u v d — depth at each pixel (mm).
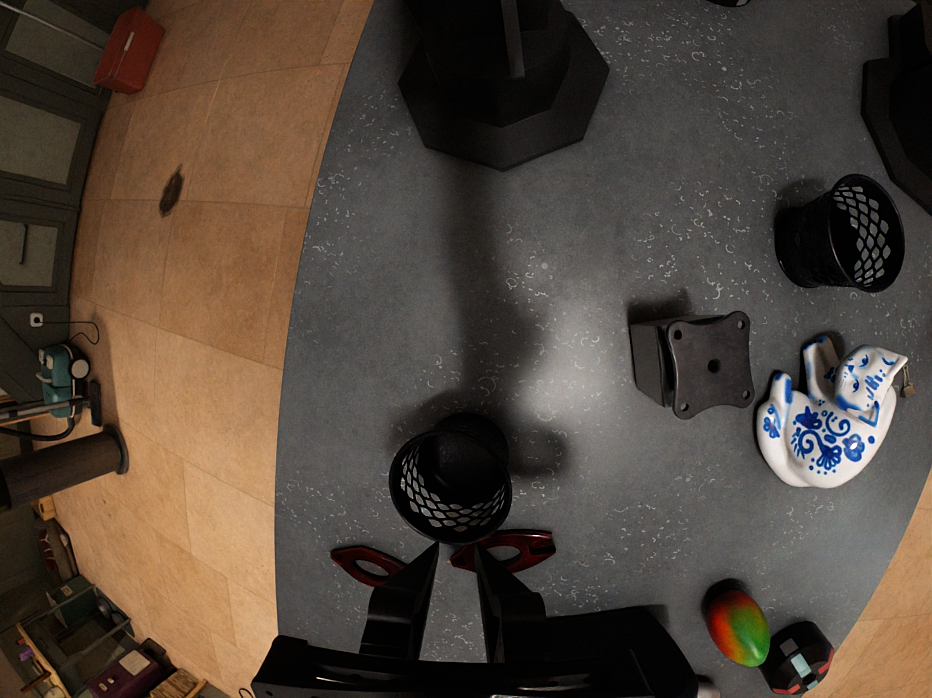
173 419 1424
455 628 379
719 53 273
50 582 1855
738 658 247
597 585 344
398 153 344
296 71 1174
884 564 271
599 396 329
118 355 1486
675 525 324
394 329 359
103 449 1413
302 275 373
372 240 356
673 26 279
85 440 1348
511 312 337
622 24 289
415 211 345
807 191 271
